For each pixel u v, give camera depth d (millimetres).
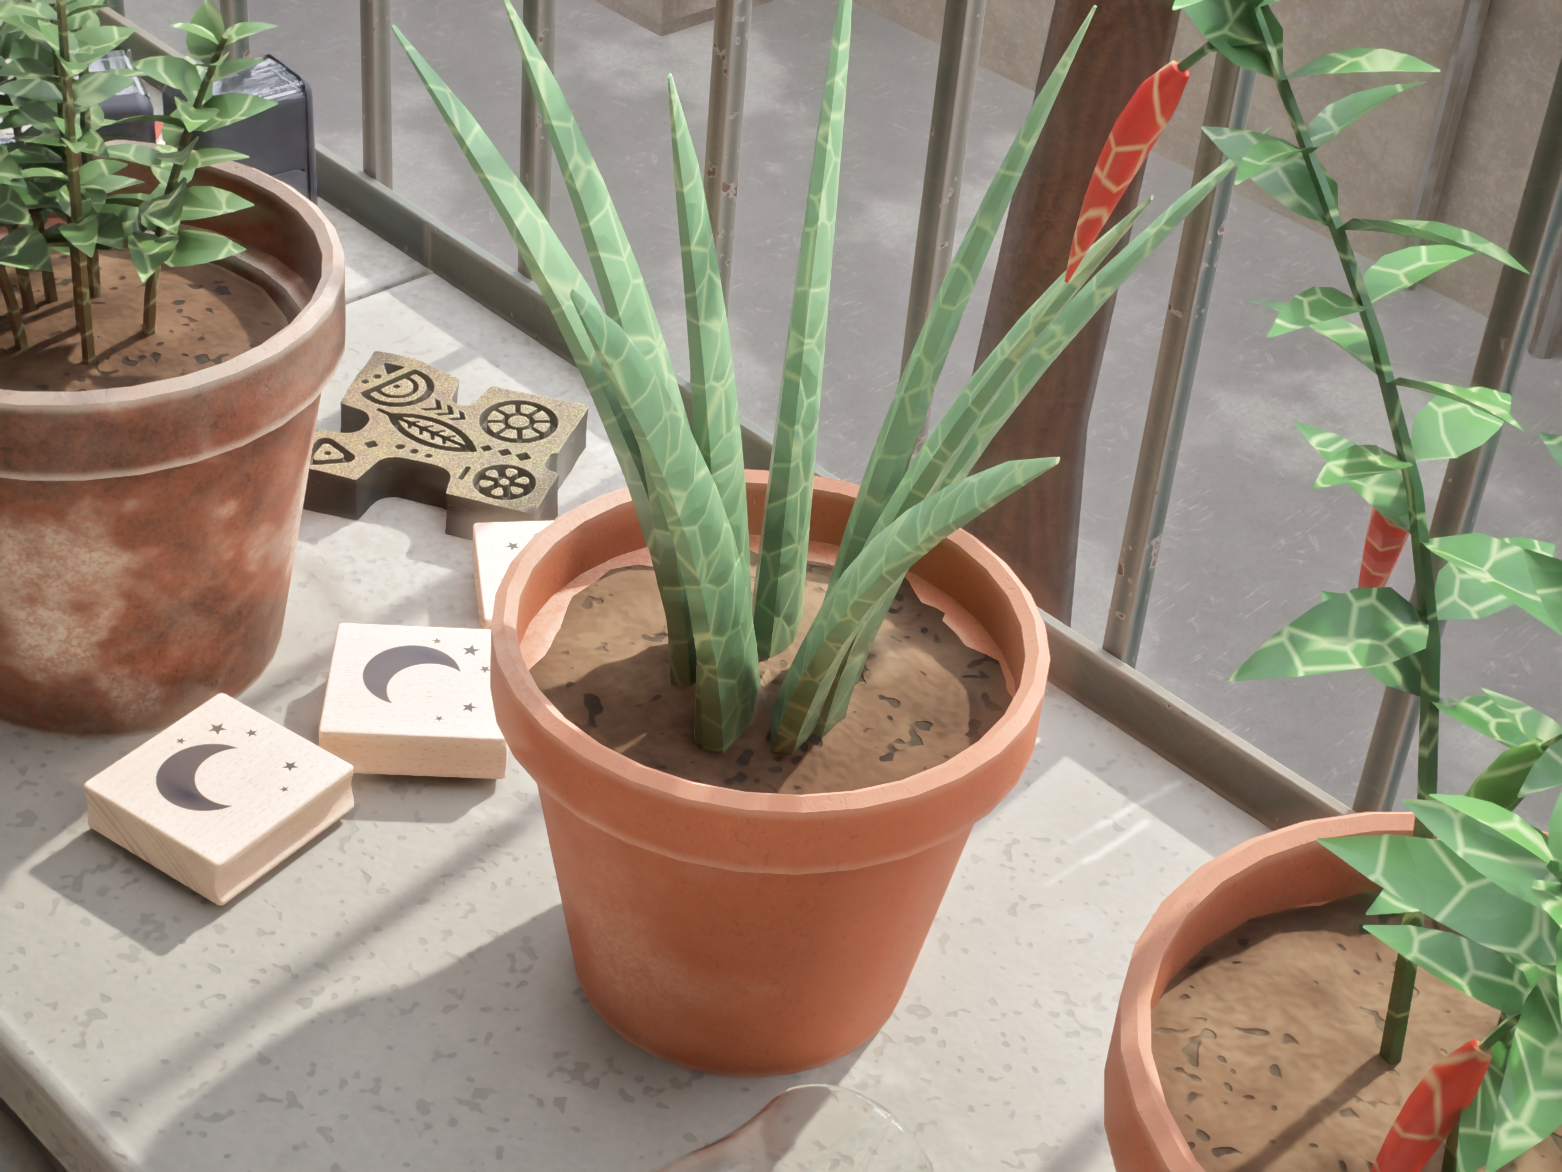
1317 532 8344
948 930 835
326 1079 763
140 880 824
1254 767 882
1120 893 855
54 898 814
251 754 844
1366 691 7689
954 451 658
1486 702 582
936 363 695
